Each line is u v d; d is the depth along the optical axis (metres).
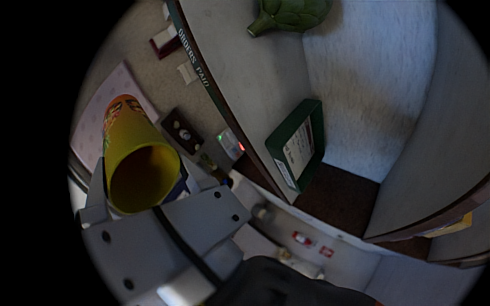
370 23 0.100
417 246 0.217
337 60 0.190
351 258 1.691
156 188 0.091
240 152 0.562
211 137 0.450
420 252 0.201
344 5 0.093
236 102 0.144
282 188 0.324
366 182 0.399
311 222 1.784
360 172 0.406
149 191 0.084
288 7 0.071
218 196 0.094
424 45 0.069
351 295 0.061
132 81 0.126
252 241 1.819
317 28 0.152
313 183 0.446
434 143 0.102
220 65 0.106
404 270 0.770
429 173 0.103
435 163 0.093
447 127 0.072
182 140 0.350
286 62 0.183
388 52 0.123
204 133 0.419
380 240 0.201
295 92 0.235
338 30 0.139
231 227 0.083
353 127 0.294
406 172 0.186
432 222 0.070
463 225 0.051
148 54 0.130
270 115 0.204
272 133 0.217
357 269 1.537
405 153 0.218
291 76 0.208
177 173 0.101
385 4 0.056
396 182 0.227
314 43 0.182
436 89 0.091
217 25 0.075
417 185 0.128
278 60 0.168
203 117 0.393
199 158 0.431
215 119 0.438
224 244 0.058
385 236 0.168
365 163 0.361
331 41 0.163
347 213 0.357
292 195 0.395
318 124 0.312
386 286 0.855
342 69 0.199
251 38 0.115
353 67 0.184
